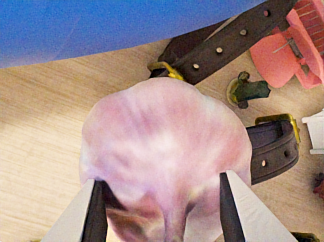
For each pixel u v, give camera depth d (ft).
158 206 0.405
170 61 0.976
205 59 0.916
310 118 1.315
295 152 0.913
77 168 1.027
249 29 0.879
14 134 0.967
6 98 0.963
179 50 1.136
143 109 0.433
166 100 0.435
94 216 0.373
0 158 0.949
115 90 1.081
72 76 1.034
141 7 0.172
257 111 1.270
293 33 1.148
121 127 0.431
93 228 0.362
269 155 0.843
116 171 0.430
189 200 0.413
